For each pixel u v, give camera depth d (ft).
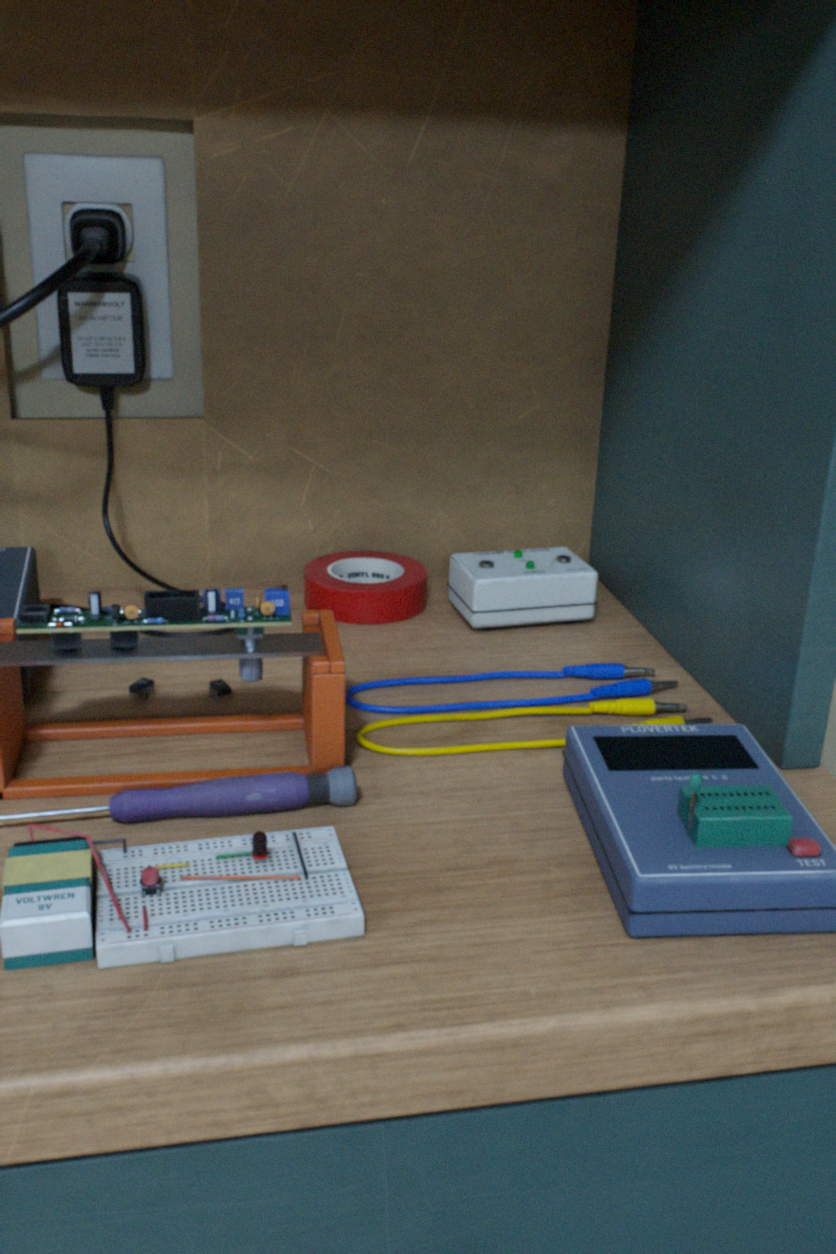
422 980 1.220
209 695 1.817
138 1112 1.107
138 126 2.025
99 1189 1.151
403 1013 1.173
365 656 1.974
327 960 1.244
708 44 1.787
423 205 2.095
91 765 1.606
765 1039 1.228
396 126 2.039
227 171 2.013
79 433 2.123
